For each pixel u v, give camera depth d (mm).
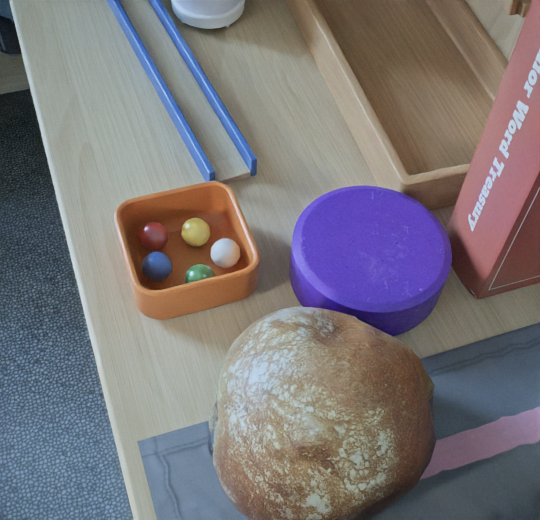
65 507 1093
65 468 1126
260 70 500
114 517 1088
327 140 466
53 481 1114
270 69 501
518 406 368
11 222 1385
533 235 366
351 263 377
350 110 461
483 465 349
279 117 476
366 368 305
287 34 523
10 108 1553
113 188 434
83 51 501
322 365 301
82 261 404
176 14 519
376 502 304
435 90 489
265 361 309
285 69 502
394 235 389
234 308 392
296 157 456
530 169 326
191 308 380
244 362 316
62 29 513
